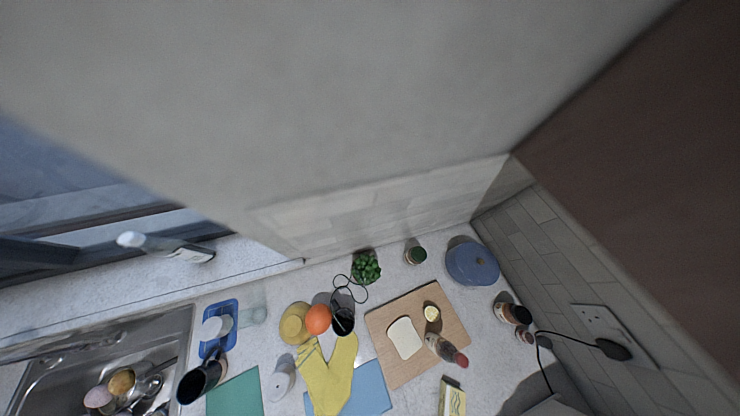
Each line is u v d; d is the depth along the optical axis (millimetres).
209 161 166
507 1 120
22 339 462
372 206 352
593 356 507
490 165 334
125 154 139
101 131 121
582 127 221
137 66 99
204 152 156
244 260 575
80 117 112
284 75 122
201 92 118
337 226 398
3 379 544
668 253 183
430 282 714
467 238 811
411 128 201
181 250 465
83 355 574
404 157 247
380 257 758
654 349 396
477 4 117
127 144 133
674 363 374
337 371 565
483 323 649
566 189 250
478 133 245
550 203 521
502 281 723
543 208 541
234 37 100
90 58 92
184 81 110
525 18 132
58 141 120
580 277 493
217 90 119
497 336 630
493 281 634
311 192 260
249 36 101
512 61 161
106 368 686
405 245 787
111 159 140
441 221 664
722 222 154
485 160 310
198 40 97
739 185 144
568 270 517
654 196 183
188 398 483
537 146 271
